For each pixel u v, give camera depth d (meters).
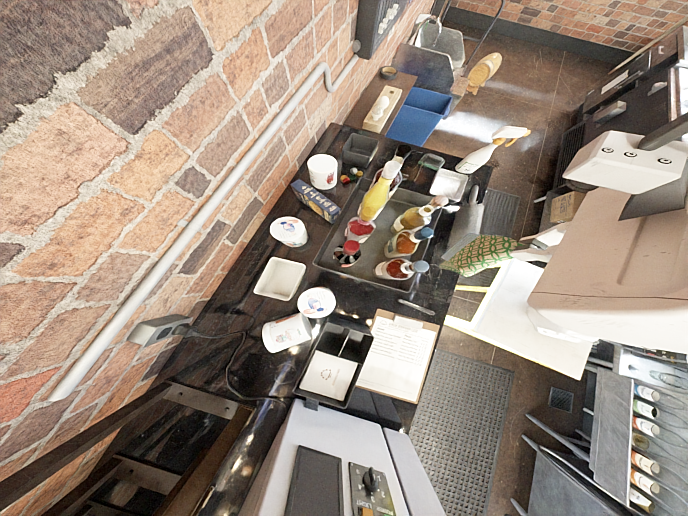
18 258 0.210
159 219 0.335
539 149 2.223
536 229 1.932
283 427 0.450
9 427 0.277
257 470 0.495
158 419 0.513
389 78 1.071
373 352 0.582
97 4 0.181
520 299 0.666
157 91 0.251
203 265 0.503
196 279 0.504
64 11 0.168
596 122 1.797
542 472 1.222
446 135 2.206
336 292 0.628
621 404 1.013
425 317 0.622
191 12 0.245
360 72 0.871
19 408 0.278
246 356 0.564
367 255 0.664
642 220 0.114
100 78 0.204
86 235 0.254
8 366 0.245
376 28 0.635
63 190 0.217
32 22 0.158
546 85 2.533
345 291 0.631
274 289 0.617
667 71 1.505
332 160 0.636
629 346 1.109
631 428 0.952
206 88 0.305
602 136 0.100
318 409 0.509
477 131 2.248
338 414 0.513
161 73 0.247
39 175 0.197
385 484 0.359
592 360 1.284
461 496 1.318
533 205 2.008
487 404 1.478
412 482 0.384
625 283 0.098
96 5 0.181
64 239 0.237
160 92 0.255
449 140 2.188
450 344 1.591
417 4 1.210
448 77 1.276
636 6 2.257
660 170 0.084
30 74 0.168
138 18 0.208
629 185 0.094
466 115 2.308
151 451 0.494
